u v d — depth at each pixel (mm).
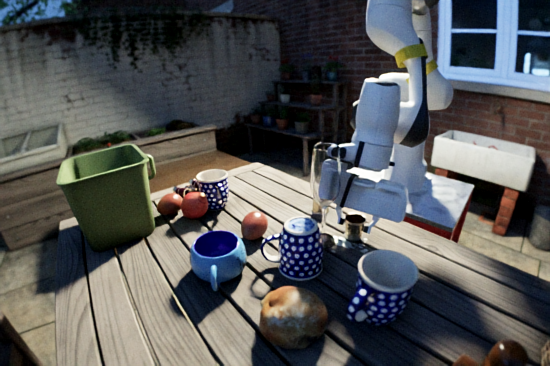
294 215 687
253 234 562
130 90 2602
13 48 1741
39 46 1895
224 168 1898
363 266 376
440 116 2185
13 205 1573
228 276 449
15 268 1430
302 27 3190
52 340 969
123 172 528
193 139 2443
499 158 1482
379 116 471
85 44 2170
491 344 282
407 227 596
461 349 289
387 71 2485
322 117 2767
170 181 1713
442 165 1848
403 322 354
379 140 482
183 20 2714
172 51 2714
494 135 1827
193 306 413
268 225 649
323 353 323
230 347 339
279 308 341
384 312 325
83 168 658
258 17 3242
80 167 653
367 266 386
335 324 368
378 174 1005
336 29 2805
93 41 2208
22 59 1827
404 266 365
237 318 390
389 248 530
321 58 3113
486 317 328
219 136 3449
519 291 359
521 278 382
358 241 573
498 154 1482
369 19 535
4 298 1157
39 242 1756
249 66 3428
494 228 1610
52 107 2139
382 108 466
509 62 1585
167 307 409
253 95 3596
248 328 371
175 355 323
